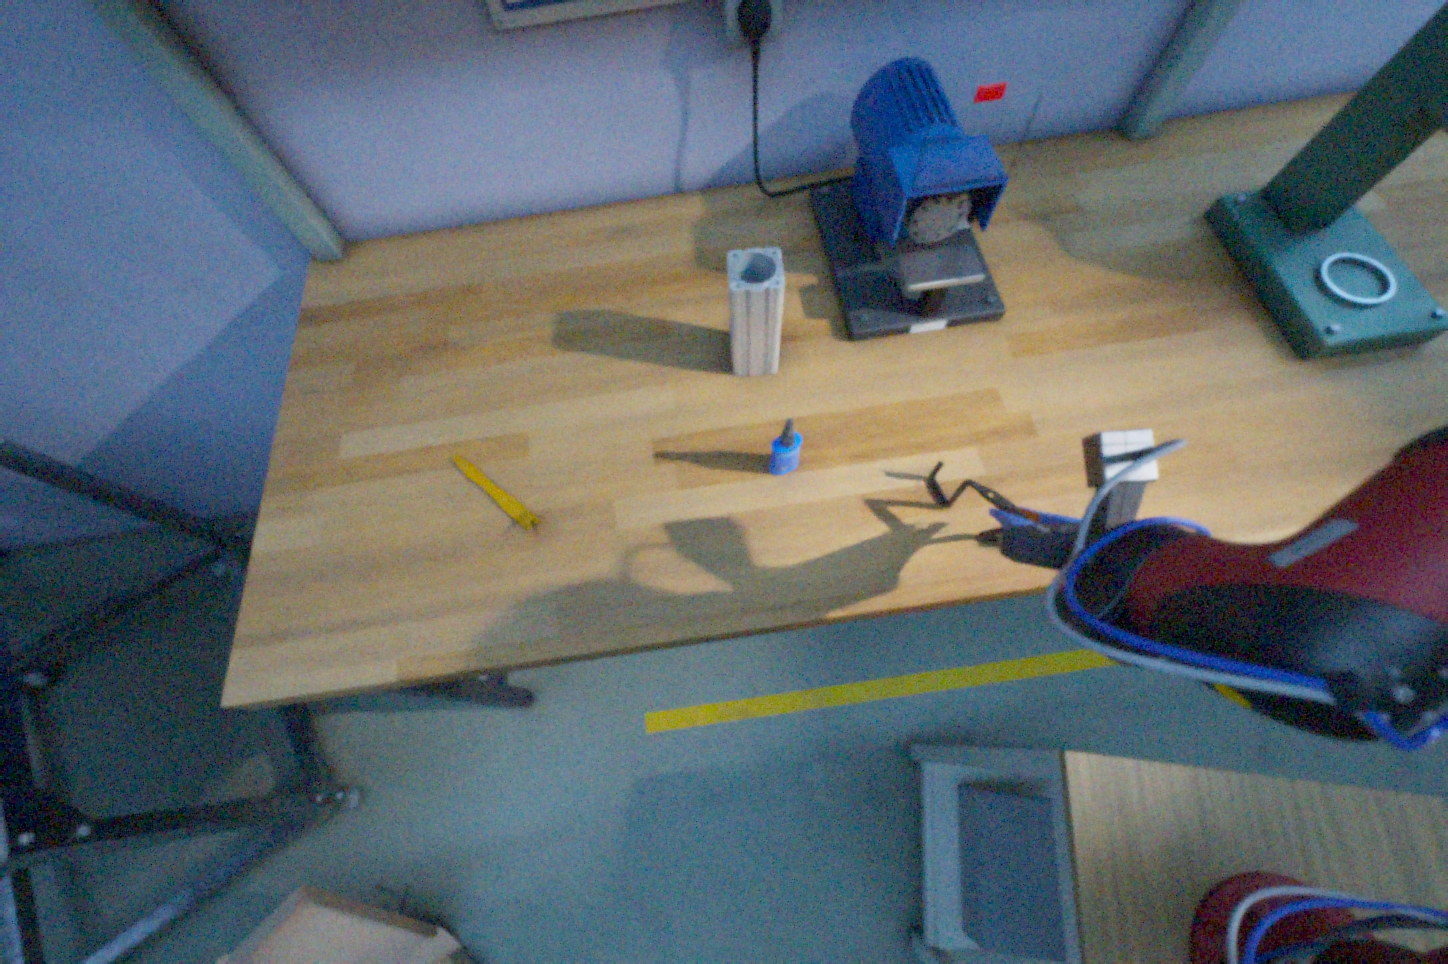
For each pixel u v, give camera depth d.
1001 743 1.368
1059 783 0.701
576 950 1.259
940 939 1.106
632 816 1.356
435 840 1.362
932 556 0.658
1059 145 0.909
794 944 1.239
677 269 0.856
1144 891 0.635
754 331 0.688
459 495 0.728
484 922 1.291
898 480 0.698
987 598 0.657
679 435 0.743
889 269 0.804
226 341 1.091
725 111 0.818
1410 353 0.722
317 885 1.341
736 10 0.670
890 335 0.781
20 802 0.774
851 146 0.894
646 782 1.383
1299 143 0.877
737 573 0.665
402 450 0.760
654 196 0.928
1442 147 0.856
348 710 1.495
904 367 0.762
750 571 0.665
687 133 0.840
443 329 0.839
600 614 0.656
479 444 0.756
